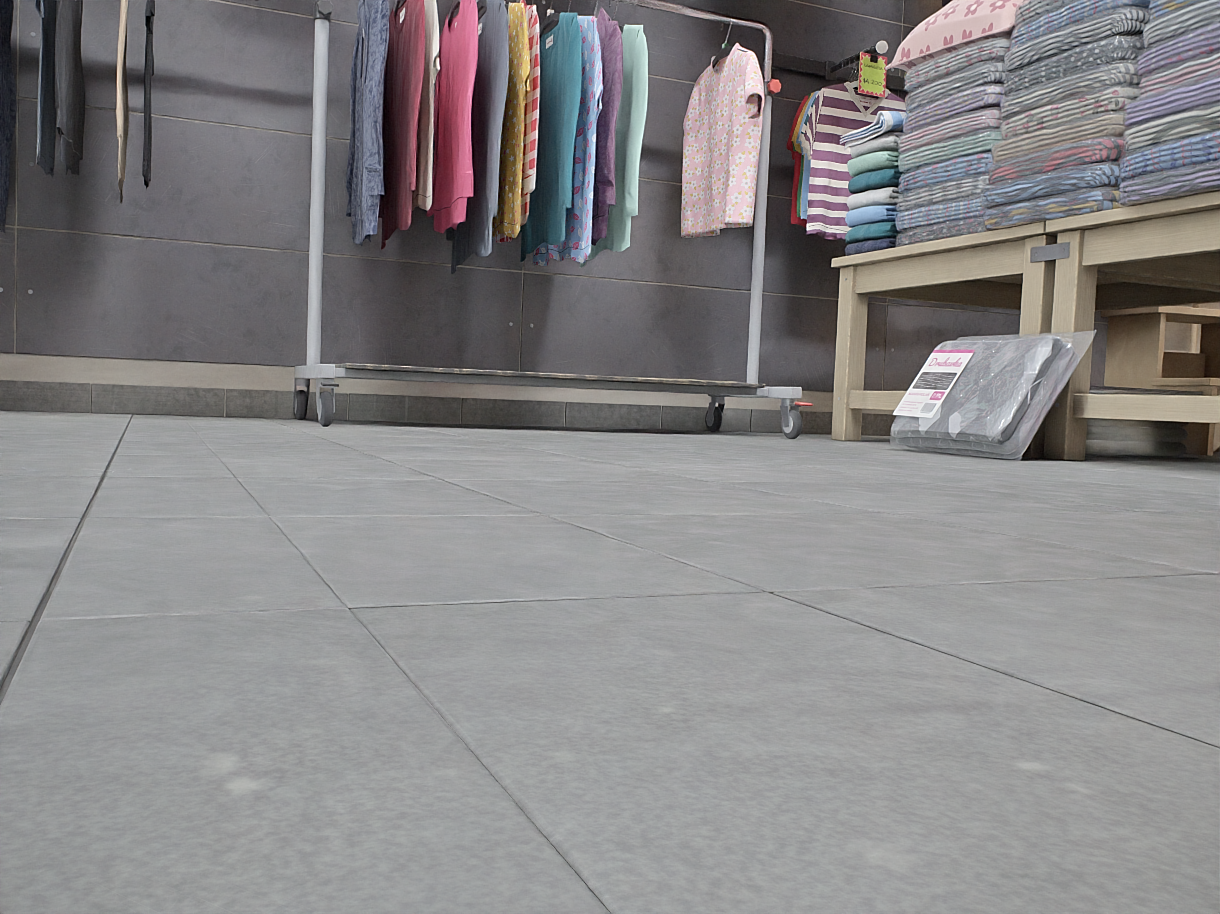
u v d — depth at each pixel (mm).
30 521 623
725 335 3174
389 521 692
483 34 2490
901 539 708
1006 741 280
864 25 3291
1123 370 3047
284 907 176
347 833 206
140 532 596
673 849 204
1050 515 922
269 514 704
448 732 269
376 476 1041
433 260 2818
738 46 2735
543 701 300
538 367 2952
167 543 560
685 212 2916
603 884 188
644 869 195
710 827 216
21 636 352
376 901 179
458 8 2799
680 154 3077
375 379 2590
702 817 221
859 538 704
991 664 366
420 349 2820
